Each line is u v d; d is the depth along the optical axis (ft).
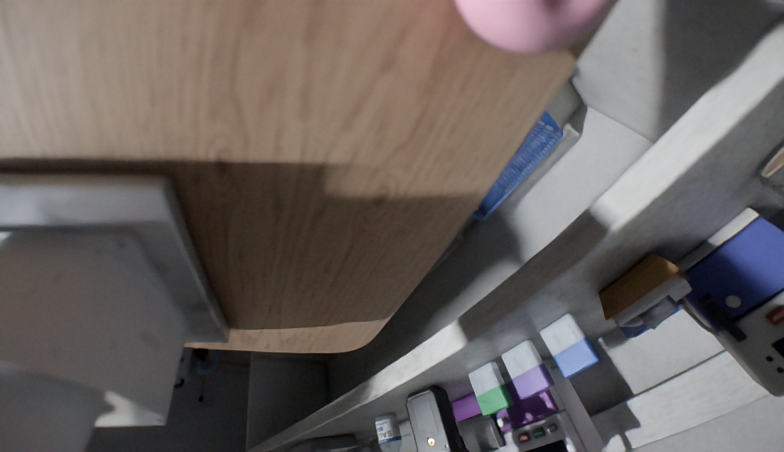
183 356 4.789
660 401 1.290
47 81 0.268
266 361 4.820
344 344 1.039
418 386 1.248
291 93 0.384
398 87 0.414
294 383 4.828
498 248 2.956
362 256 0.684
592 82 1.863
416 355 1.112
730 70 0.448
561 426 1.220
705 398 1.113
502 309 0.852
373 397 1.256
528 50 0.306
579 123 2.456
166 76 0.317
